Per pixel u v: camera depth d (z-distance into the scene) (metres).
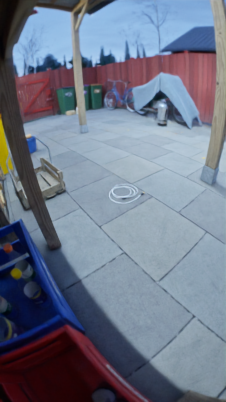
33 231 0.819
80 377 0.294
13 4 0.075
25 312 0.465
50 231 0.664
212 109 2.815
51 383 0.262
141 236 0.769
